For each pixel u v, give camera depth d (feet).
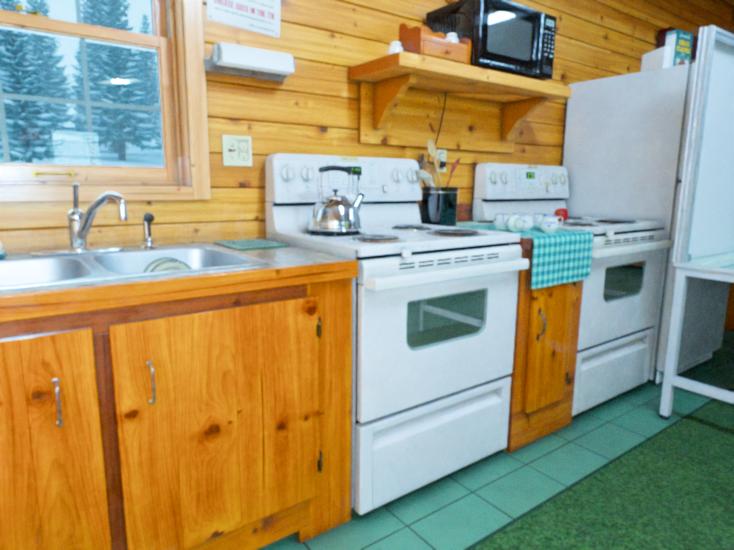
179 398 4.042
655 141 8.743
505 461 6.615
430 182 7.647
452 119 8.337
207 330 4.097
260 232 6.671
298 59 6.637
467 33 7.016
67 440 3.599
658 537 5.183
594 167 9.680
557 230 7.263
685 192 7.264
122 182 5.837
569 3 9.819
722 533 5.251
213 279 4.022
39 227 5.206
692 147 7.162
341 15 6.912
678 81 8.364
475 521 5.432
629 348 8.634
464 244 5.740
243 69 6.204
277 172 6.299
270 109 6.502
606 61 10.860
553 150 10.209
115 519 3.948
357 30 7.096
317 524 5.167
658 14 11.850
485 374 6.277
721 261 7.574
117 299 3.621
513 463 6.570
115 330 3.682
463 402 6.281
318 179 6.649
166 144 6.122
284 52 6.502
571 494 5.891
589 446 7.013
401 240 5.700
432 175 7.873
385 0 7.297
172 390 3.998
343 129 7.203
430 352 5.631
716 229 8.203
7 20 5.059
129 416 3.831
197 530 4.305
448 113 8.264
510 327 6.440
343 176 6.872
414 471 5.782
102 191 5.441
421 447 5.793
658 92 8.629
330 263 4.665
